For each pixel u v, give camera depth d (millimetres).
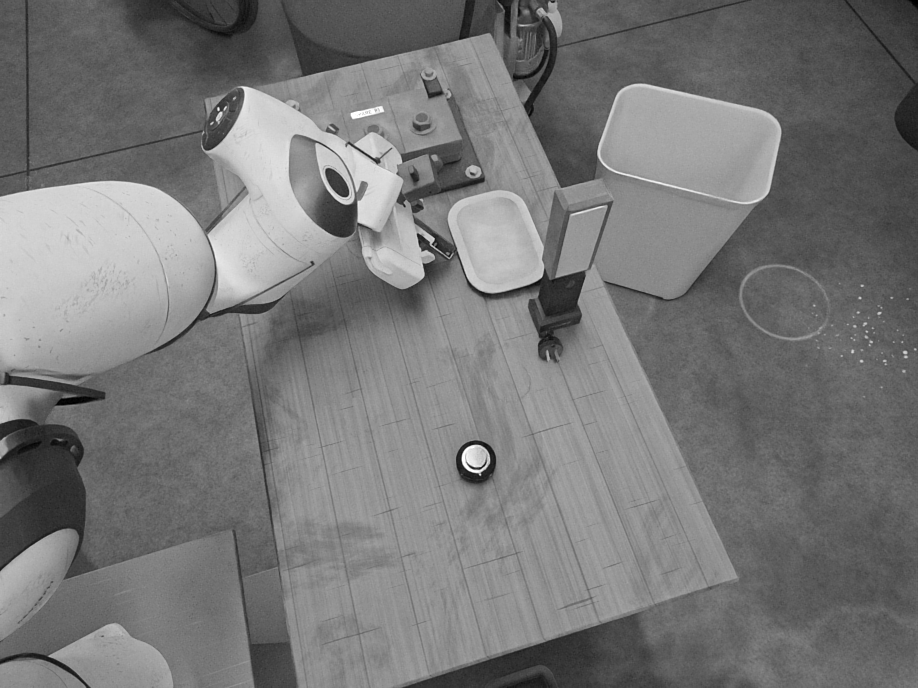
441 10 1345
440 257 919
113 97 2277
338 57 1433
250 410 1747
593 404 814
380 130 927
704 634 1468
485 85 1060
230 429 1726
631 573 726
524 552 741
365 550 749
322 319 883
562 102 2184
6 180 2132
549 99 2193
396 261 725
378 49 1386
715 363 1752
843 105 2126
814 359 1745
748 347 1768
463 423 810
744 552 1540
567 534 747
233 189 988
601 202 625
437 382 836
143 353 388
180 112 2235
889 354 1743
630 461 781
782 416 1681
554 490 770
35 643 817
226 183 993
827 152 2045
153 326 368
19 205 320
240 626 815
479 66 1080
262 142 576
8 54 2391
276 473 793
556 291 769
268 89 1076
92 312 323
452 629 709
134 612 828
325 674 695
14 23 2463
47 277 304
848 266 1865
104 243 334
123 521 1632
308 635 712
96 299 324
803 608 1484
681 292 1793
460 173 968
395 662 697
